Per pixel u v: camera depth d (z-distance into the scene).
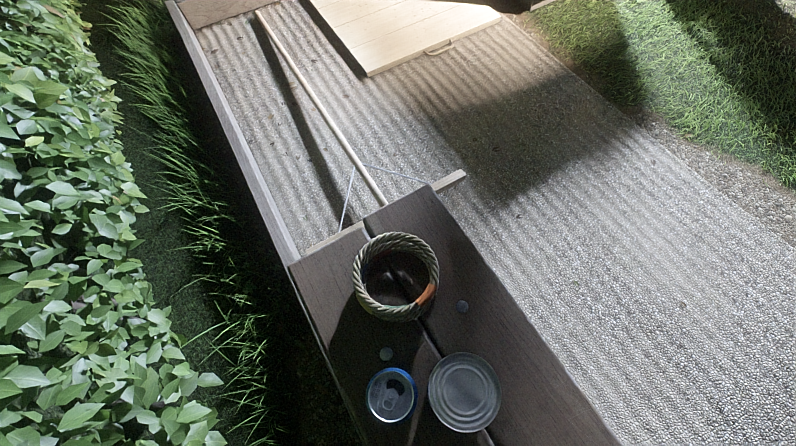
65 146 0.749
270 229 0.987
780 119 1.263
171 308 1.019
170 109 1.390
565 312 0.975
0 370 0.448
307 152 1.263
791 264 1.021
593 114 1.306
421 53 1.479
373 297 0.575
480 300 0.567
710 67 1.389
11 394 0.421
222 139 1.309
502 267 1.041
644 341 0.934
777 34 1.472
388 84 1.411
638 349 0.926
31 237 0.604
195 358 0.953
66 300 0.656
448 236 0.620
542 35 1.529
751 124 1.251
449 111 1.333
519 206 1.135
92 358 0.547
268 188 1.196
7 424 0.427
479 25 1.526
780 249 1.043
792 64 1.391
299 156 1.253
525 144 1.250
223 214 1.160
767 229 1.073
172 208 1.177
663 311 0.969
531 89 1.375
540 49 1.482
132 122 1.363
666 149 1.222
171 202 1.188
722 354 0.916
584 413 0.489
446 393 0.408
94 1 1.732
